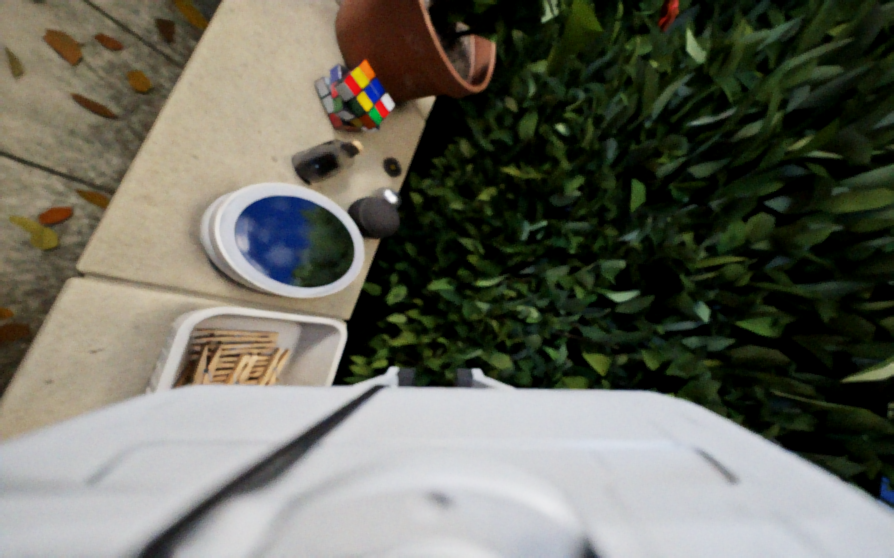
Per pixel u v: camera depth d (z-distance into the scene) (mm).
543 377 553
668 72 411
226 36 244
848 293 310
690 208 362
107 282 221
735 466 63
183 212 244
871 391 349
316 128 323
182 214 243
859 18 290
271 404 86
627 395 103
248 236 242
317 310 371
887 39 349
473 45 355
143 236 227
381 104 324
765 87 340
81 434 62
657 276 503
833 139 291
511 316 582
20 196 454
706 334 444
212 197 258
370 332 859
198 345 254
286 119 295
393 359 776
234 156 265
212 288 272
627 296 453
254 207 241
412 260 710
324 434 70
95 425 66
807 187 433
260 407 83
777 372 363
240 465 60
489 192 614
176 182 236
